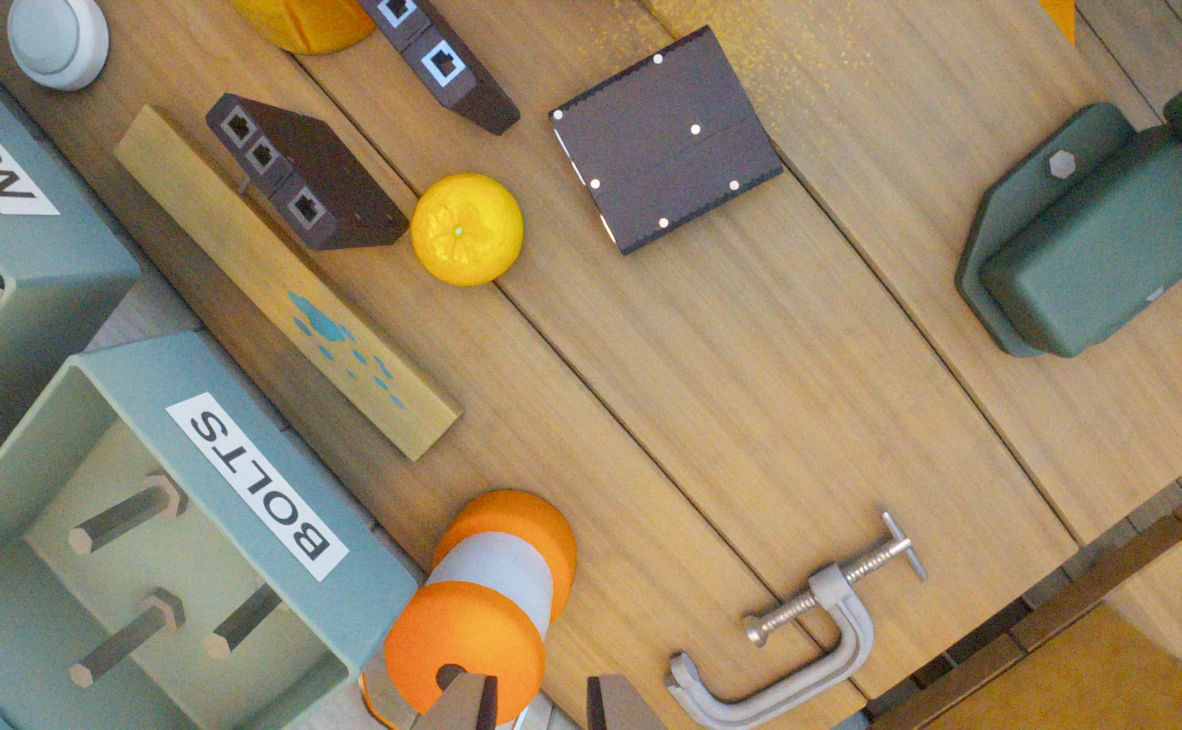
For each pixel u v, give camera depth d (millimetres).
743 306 429
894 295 420
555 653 490
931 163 400
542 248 436
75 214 220
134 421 184
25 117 462
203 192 433
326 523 224
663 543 465
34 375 226
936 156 399
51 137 459
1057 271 345
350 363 444
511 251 400
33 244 195
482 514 428
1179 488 1256
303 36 399
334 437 477
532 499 455
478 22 413
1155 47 1115
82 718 231
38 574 253
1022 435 424
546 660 492
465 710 100
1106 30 1119
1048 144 377
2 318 186
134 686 254
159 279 472
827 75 397
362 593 215
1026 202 384
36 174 216
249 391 475
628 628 480
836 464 442
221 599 251
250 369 475
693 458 451
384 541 486
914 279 414
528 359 451
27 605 242
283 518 208
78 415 212
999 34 380
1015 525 436
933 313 417
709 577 466
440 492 476
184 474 187
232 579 249
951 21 382
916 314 418
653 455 455
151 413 192
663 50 386
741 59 401
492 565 377
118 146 434
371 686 379
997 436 429
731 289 428
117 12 436
